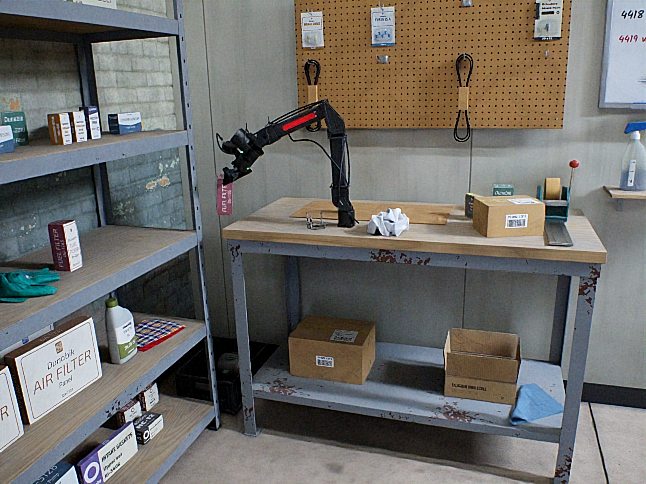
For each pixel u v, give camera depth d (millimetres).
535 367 2284
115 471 1859
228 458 2106
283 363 2389
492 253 1710
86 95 2040
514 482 1924
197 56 2520
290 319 2680
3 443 1387
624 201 2123
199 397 2425
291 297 2652
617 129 2060
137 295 2449
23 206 1812
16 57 1737
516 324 2401
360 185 2449
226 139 2592
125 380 1734
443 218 2039
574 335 1715
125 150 1615
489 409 2000
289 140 2494
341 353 2181
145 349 1934
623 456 2027
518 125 2121
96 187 2130
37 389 1514
